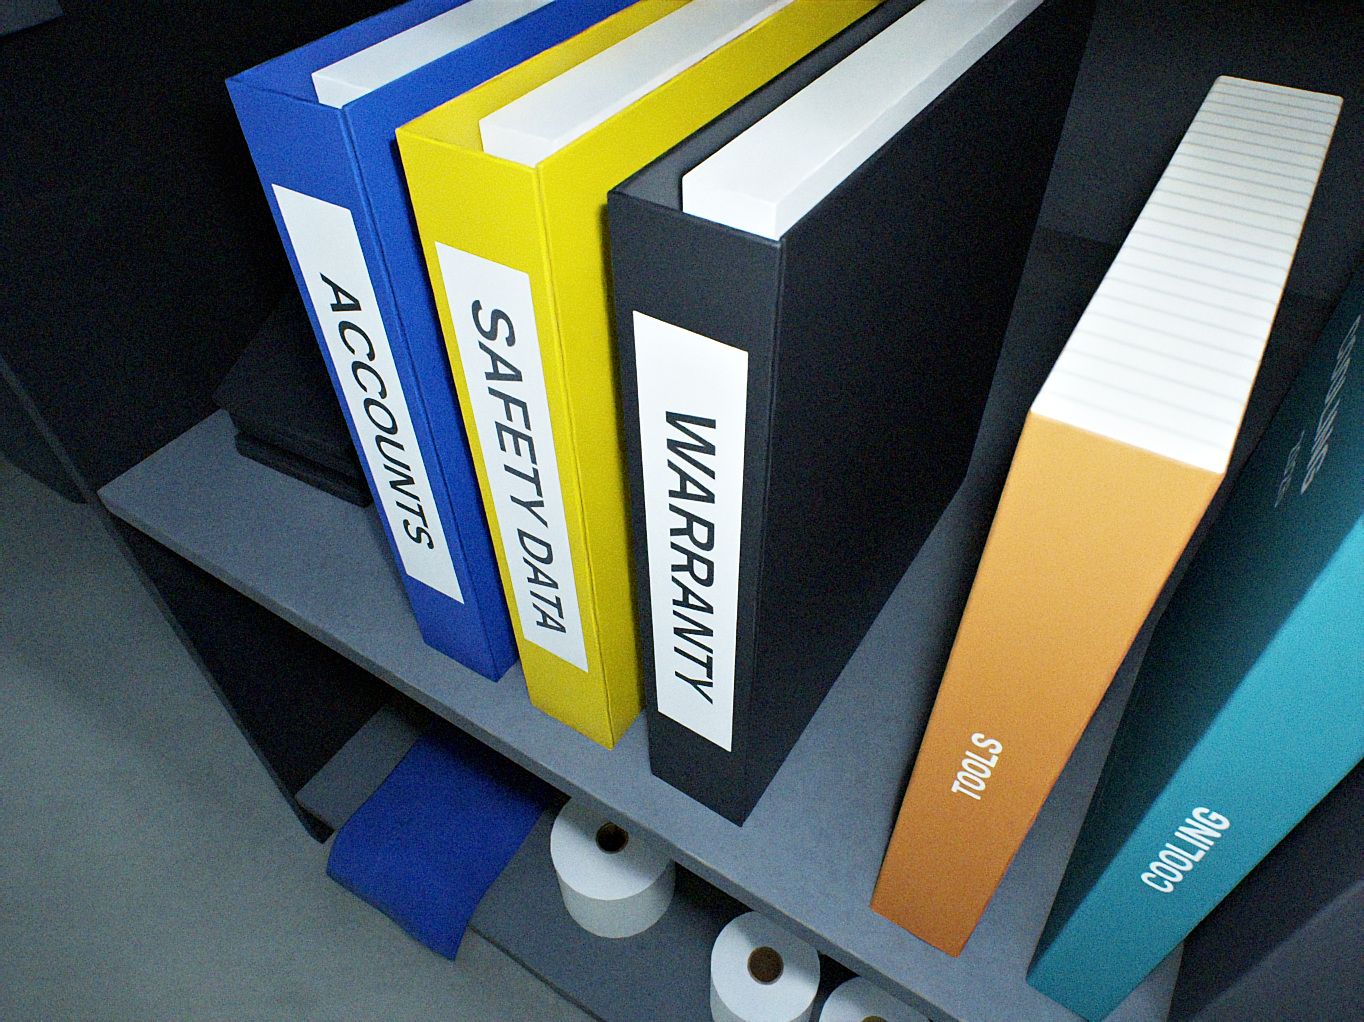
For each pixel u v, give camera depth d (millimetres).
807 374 264
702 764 407
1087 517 212
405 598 524
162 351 592
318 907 901
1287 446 321
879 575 467
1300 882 291
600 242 282
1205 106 307
